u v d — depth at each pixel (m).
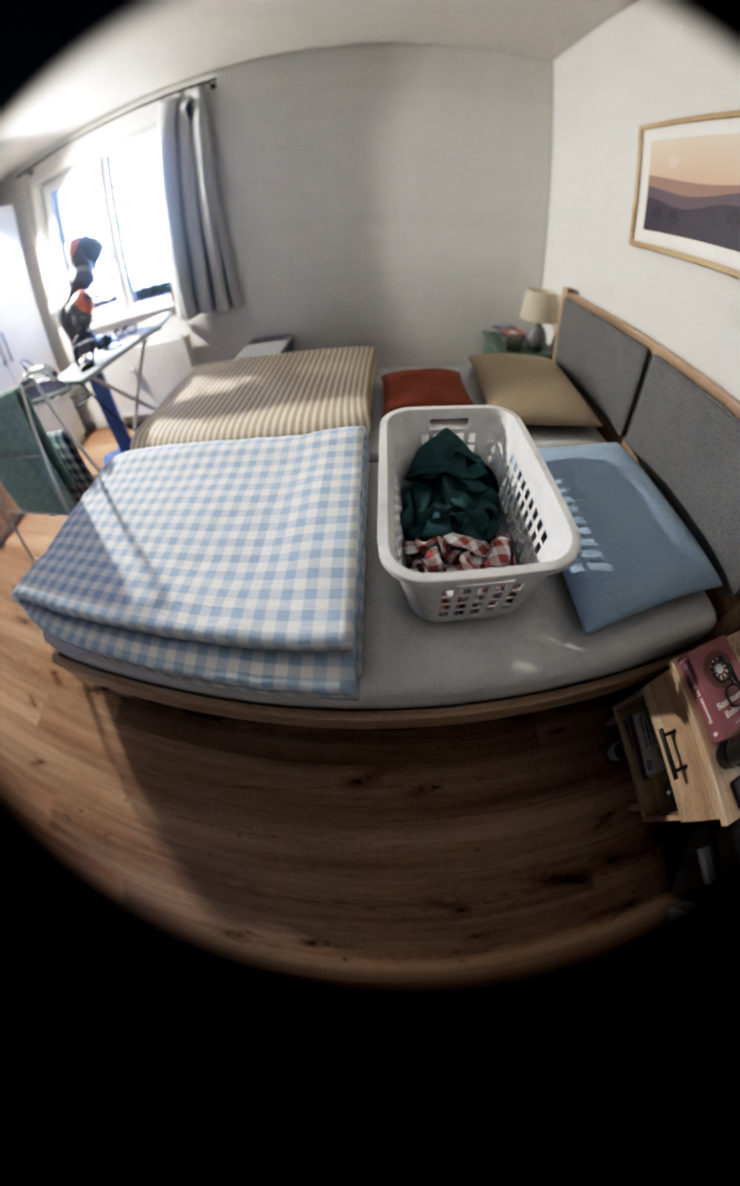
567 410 1.309
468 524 0.877
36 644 0.940
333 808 0.717
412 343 2.307
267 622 0.599
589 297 1.540
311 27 0.854
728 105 0.418
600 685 0.708
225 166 1.474
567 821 0.641
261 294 2.016
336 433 1.065
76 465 0.979
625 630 0.700
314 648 0.573
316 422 1.233
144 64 0.728
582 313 1.464
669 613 0.715
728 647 0.536
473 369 1.837
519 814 0.686
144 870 0.402
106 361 1.244
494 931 0.378
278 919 0.390
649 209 0.936
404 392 1.406
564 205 1.574
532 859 0.559
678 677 0.549
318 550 0.738
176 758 0.761
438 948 0.344
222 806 0.666
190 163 1.333
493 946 0.335
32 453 0.803
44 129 0.781
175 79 0.997
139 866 0.407
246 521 0.829
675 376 0.918
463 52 1.137
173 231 1.520
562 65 1.076
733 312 0.709
